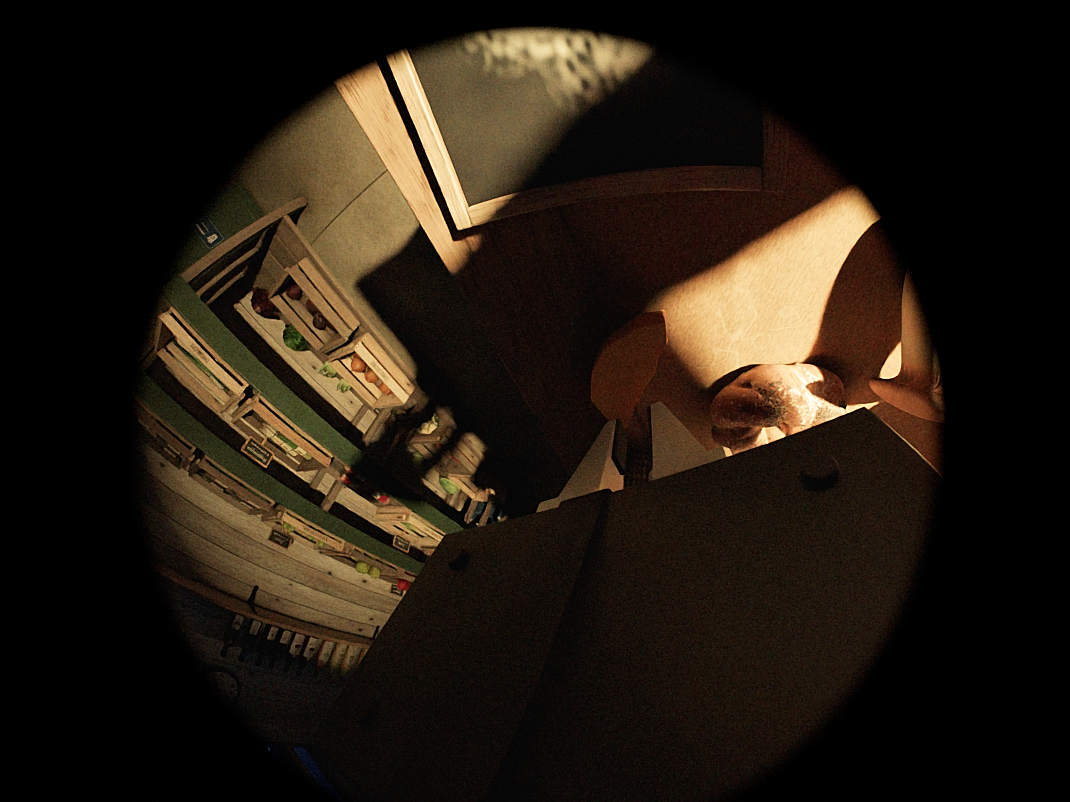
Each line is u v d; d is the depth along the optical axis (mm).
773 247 103
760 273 115
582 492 87
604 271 144
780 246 101
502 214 125
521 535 70
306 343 1374
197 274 565
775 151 68
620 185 101
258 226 710
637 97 73
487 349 1322
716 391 183
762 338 142
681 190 95
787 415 144
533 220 131
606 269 142
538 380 228
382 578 1841
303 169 735
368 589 1831
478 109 89
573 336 185
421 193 130
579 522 57
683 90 65
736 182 84
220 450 874
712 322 146
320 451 1113
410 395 1572
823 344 127
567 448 295
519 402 1575
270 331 1292
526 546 65
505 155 104
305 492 1477
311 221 930
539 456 1985
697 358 168
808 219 86
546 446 1857
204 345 623
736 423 166
